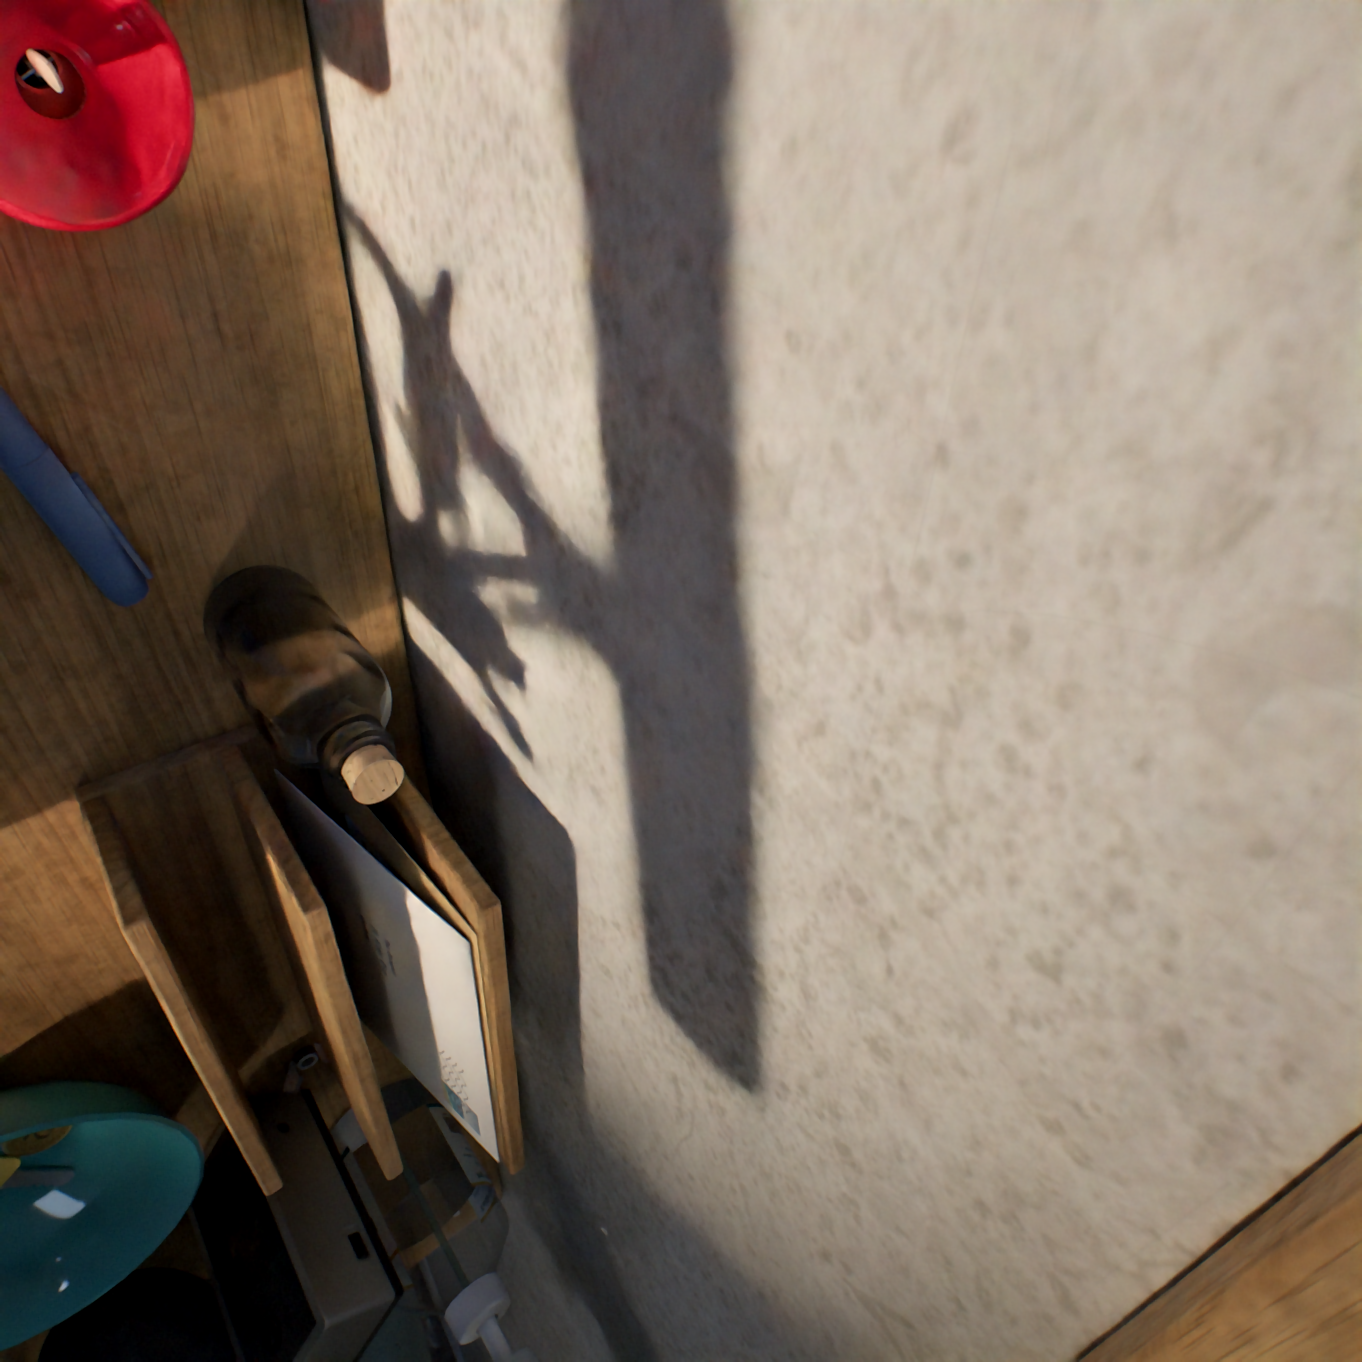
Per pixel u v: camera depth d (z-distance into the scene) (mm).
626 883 263
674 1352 435
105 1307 407
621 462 184
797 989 204
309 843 338
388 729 365
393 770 242
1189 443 94
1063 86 91
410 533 306
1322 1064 107
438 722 361
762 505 154
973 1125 169
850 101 112
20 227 207
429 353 241
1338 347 81
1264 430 88
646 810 234
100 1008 342
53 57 160
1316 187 77
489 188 187
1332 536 86
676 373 159
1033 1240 166
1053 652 117
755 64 121
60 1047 339
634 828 244
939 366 115
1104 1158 143
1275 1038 111
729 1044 246
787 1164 244
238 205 234
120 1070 365
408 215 222
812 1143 227
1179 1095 126
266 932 368
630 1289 462
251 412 264
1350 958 100
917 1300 212
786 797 180
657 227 149
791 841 184
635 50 138
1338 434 83
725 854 208
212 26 210
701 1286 355
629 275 160
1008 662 124
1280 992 108
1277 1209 109
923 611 133
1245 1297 100
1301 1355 95
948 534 124
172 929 335
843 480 136
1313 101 75
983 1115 165
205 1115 414
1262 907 106
